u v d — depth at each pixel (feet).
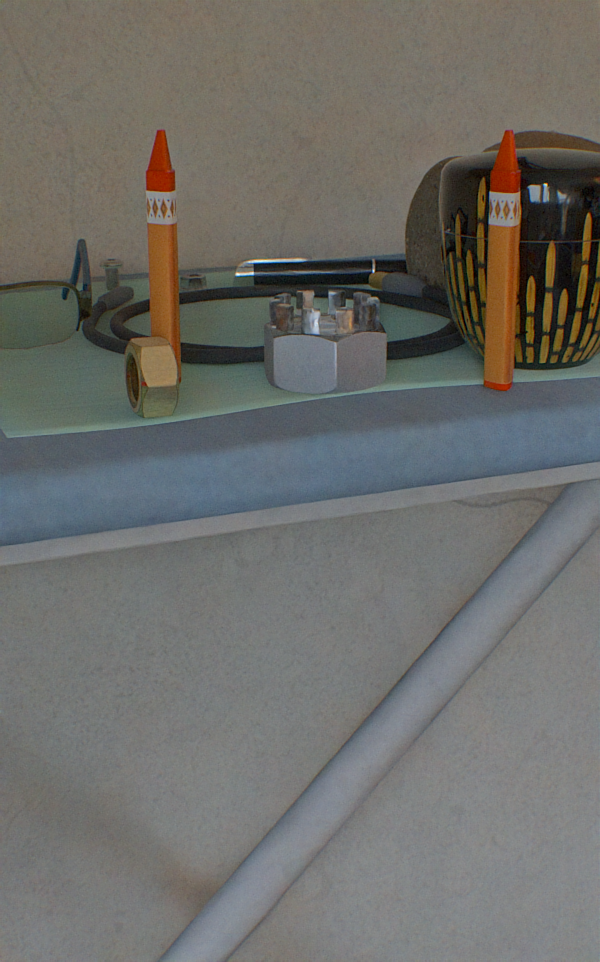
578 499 2.596
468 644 2.571
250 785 3.501
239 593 3.349
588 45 3.321
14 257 2.939
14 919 3.347
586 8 3.294
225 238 3.104
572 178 1.870
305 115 3.100
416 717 2.564
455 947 3.895
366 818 3.664
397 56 3.146
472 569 3.586
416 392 1.897
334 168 3.159
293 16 3.032
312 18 3.049
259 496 1.674
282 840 2.548
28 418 1.782
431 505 3.489
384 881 3.740
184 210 3.052
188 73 2.977
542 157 1.928
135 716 3.329
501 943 3.956
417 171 3.238
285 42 3.040
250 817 3.526
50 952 3.408
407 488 1.779
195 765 3.426
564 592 3.717
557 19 3.273
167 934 3.523
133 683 3.304
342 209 3.192
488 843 3.843
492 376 1.901
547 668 3.762
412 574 3.521
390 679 3.578
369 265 2.631
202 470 1.641
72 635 3.213
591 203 1.880
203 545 3.280
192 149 3.024
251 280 2.633
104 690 3.280
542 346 1.960
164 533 1.678
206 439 1.693
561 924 4.024
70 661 3.228
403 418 1.775
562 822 3.925
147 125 2.973
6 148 2.875
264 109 3.061
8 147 2.876
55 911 3.384
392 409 1.816
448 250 1.989
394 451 1.730
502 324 1.872
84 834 3.359
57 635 3.199
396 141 3.199
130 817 3.395
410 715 2.560
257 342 2.191
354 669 3.529
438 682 2.565
